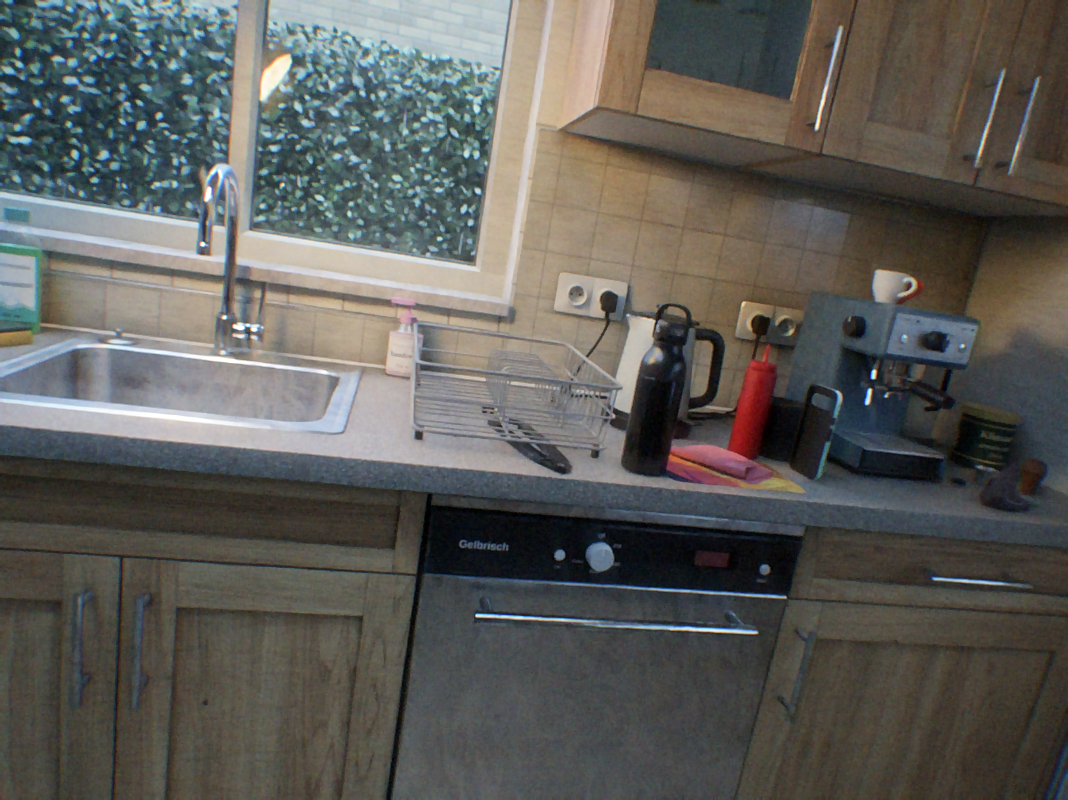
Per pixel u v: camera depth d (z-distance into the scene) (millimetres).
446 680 1081
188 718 1042
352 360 1516
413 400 1087
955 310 1750
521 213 1518
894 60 1249
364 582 1031
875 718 1281
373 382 1386
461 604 1055
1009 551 1233
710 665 1163
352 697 1082
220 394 1370
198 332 1446
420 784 1118
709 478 1118
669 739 1184
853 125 1256
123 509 952
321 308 1478
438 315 1529
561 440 1114
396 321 1512
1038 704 1334
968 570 1237
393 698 1086
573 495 1014
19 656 975
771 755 1247
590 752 1161
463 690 1091
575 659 1113
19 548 933
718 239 1597
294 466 932
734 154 1409
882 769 1314
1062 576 1279
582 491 1015
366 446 998
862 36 1220
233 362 1365
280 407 1396
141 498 953
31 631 970
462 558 1033
